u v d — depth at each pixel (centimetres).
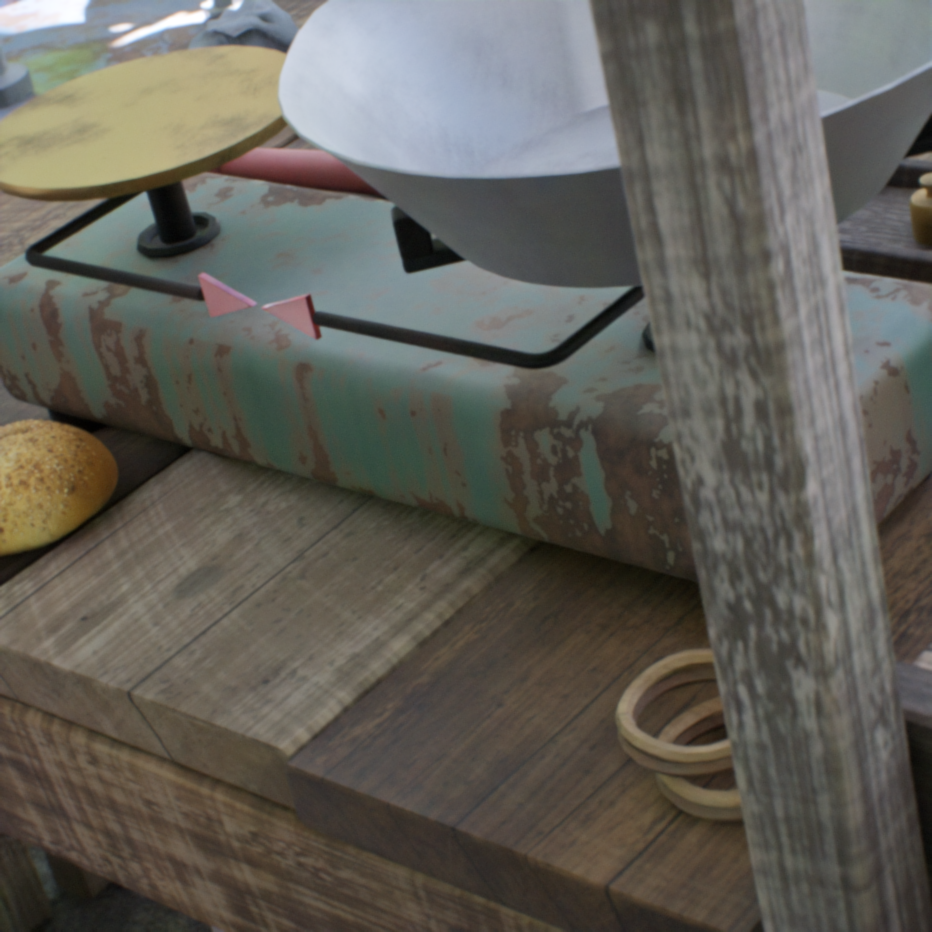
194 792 83.1
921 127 73.3
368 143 78.6
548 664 79.4
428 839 73.9
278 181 118.2
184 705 81.8
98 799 88.5
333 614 84.9
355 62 81.7
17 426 95.6
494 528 87.7
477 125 83.6
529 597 83.2
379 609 84.5
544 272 72.6
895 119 69.1
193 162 90.1
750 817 57.0
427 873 75.1
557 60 85.3
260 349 88.5
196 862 85.8
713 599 53.7
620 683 77.6
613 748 74.6
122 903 204.2
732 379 49.6
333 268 92.8
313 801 77.4
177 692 82.6
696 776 70.1
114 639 86.5
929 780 57.0
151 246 97.6
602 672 78.3
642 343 81.9
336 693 80.5
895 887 56.9
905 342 78.8
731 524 52.0
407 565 86.7
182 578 89.3
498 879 72.5
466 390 82.0
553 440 79.4
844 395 50.6
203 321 91.1
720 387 49.9
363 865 78.0
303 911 82.4
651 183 48.1
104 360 95.1
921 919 58.3
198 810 83.6
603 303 85.2
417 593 84.9
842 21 81.9
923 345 79.2
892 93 67.1
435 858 74.3
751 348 48.7
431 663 80.9
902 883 57.2
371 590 85.7
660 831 70.7
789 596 52.0
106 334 94.2
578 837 71.2
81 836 91.1
